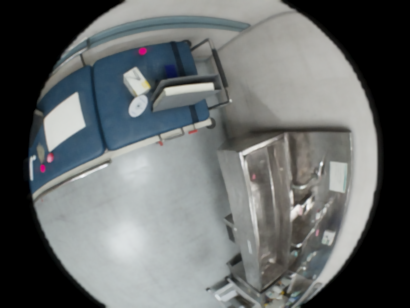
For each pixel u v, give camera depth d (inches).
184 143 69.29
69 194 48.34
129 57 29.11
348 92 22.37
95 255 53.12
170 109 34.90
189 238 74.01
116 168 57.79
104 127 29.11
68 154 25.46
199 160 72.95
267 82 46.66
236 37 47.59
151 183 64.49
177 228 70.91
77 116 25.21
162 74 33.15
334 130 31.27
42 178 21.29
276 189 54.89
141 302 63.09
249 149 39.08
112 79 28.31
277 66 40.24
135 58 29.80
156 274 67.42
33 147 18.49
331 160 32.68
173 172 68.24
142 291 63.81
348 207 30.47
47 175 22.37
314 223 42.19
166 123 34.83
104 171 55.63
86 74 24.98
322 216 38.63
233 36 46.86
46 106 20.02
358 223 24.41
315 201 40.58
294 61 34.06
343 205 30.28
